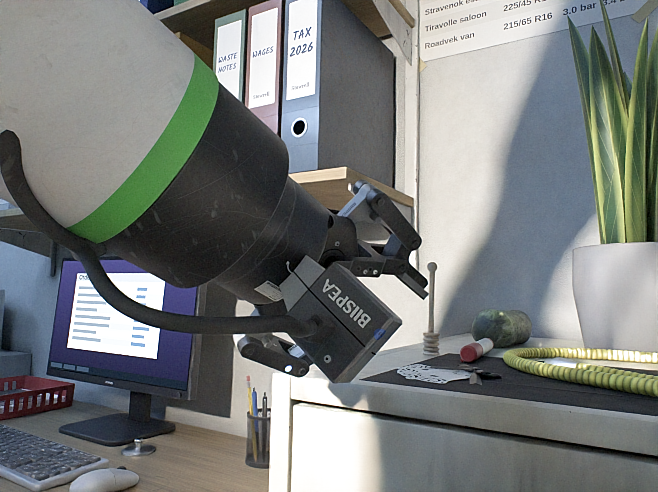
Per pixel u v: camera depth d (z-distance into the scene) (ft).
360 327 0.760
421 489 1.185
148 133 0.639
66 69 0.569
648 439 0.965
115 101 0.608
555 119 2.974
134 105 0.623
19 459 3.090
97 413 4.532
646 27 1.937
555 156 2.954
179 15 3.358
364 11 3.262
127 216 0.680
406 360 1.772
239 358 4.029
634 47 2.797
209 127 0.706
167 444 3.674
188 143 0.676
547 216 2.944
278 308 1.029
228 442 3.754
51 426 4.079
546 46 3.040
